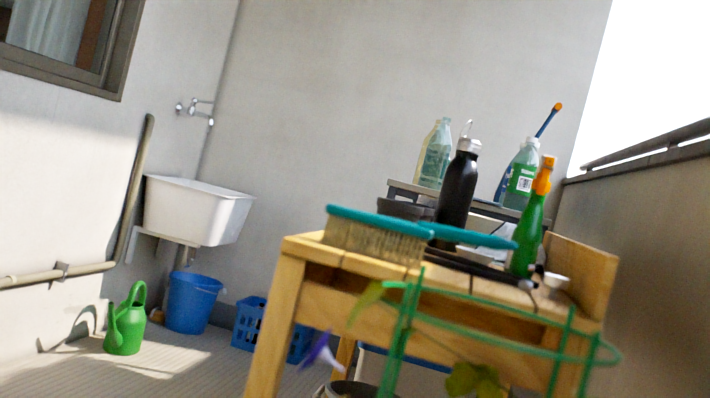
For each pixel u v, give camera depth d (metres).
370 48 3.683
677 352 1.230
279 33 3.748
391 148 3.667
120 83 2.810
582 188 2.900
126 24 2.807
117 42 2.811
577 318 1.037
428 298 1.431
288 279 1.103
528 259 1.358
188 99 3.468
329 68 3.712
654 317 1.421
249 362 3.310
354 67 3.694
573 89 3.546
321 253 1.088
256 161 3.763
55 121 2.472
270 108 3.753
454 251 1.637
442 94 3.633
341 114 3.702
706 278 1.183
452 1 3.628
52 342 2.823
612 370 1.643
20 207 2.404
